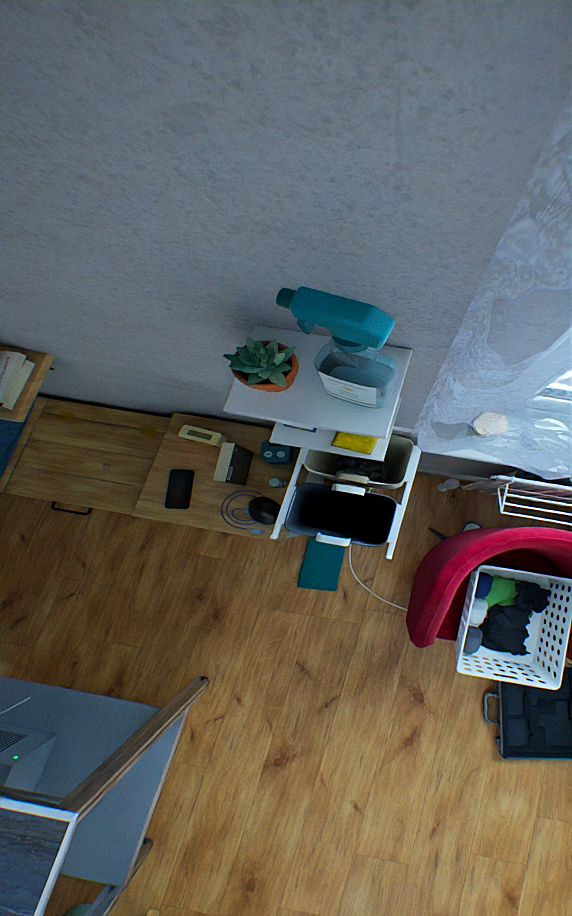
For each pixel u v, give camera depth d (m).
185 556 2.008
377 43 0.224
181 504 1.436
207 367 0.908
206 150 0.316
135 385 1.231
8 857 0.992
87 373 1.179
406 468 1.150
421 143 0.279
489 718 1.858
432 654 1.913
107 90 0.280
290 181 0.332
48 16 0.239
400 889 1.733
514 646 1.472
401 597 1.964
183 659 1.916
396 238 0.379
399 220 0.355
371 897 1.728
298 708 1.872
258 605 1.961
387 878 1.741
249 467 1.466
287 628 1.940
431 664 1.904
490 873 1.741
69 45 0.254
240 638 1.932
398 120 0.265
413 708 1.868
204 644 1.928
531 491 1.489
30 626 1.950
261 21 0.223
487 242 0.363
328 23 0.218
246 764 1.829
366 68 0.237
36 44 0.257
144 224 0.424
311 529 1.272
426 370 0.698
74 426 1.659
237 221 0.394
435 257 0.396
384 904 1.723
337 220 0.369
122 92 0.279
